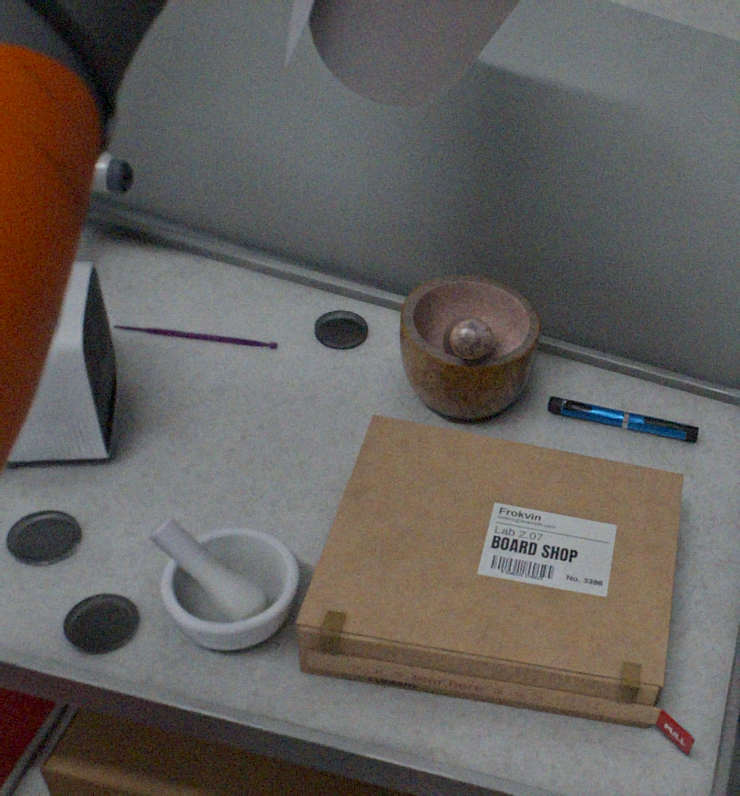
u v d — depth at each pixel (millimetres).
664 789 882
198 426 1020
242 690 861
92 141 313
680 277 1192
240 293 1145
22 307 279
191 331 1096
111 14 315
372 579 871
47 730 1415
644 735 910
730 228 1137
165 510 953
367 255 1256
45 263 288
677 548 1047
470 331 978
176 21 1097
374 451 957
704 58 1017
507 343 1111
